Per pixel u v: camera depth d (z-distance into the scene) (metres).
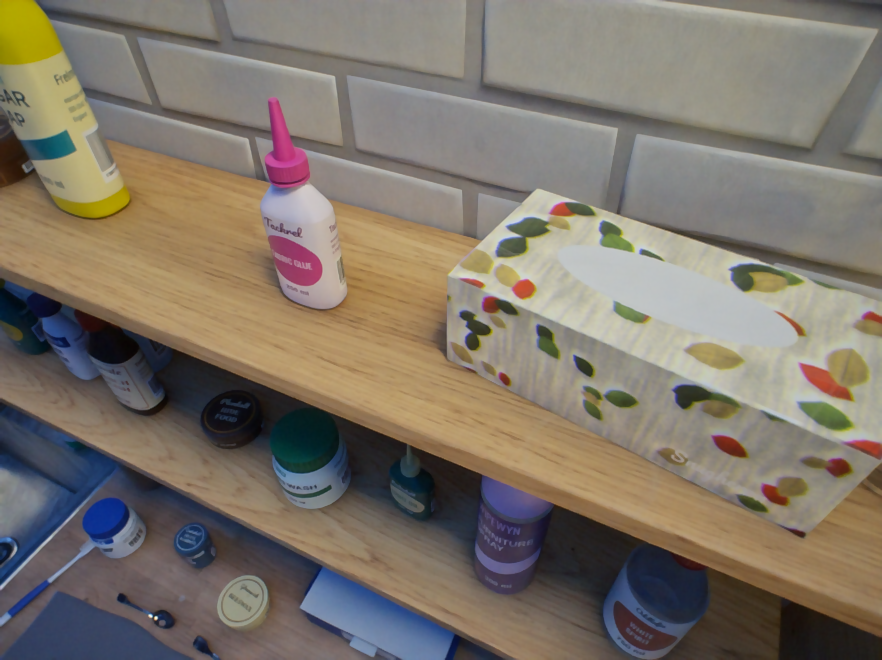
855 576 0.280
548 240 0.354
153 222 0.502
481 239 0.485
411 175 0.476
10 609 0.995
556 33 0.351
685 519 0.302
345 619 0.928
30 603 1.011
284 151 0.344
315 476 0.608
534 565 0.549
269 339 0.399
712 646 0.548
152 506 1.142
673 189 0.384
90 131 0.464
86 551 1.073
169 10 0.470
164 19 0.479
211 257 0.466
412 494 0.600
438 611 0.572
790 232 0.369
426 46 0.396
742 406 0.266
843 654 0.477
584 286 0.322
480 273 0.331
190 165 0.573
